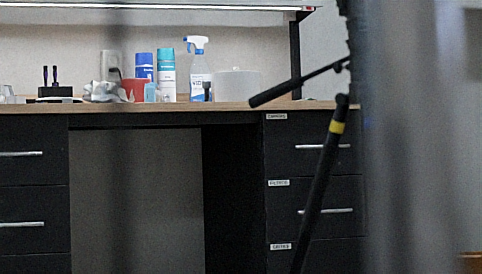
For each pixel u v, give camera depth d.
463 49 5.267
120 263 0.468
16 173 4.017
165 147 4.795
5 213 3.992
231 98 4.357
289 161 4.328
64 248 4.043
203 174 4.796
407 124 0.461
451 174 0.462
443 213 0.458
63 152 4.074
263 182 4.302
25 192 4.020
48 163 4.054
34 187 4.031
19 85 4.635
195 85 4.724
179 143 4.815
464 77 5.255
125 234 0.470
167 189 4.781
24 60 4.651
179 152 4.811
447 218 0.459
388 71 0.465
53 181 4.053
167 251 4.756
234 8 4.779
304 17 4.872
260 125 4.326
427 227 0.456
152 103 4.159
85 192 4.676
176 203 4.787
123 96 0.474
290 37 4.954
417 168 0.458
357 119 4.429
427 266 0.455
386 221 0.462
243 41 4.942
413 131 0.460
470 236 5.191
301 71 5.011
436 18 0.465
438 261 0.456
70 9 4.727
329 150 2.467
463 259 0.465
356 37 2.414
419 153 0.459
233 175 4.534
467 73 5.262
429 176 0.458
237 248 4.494
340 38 5.082
